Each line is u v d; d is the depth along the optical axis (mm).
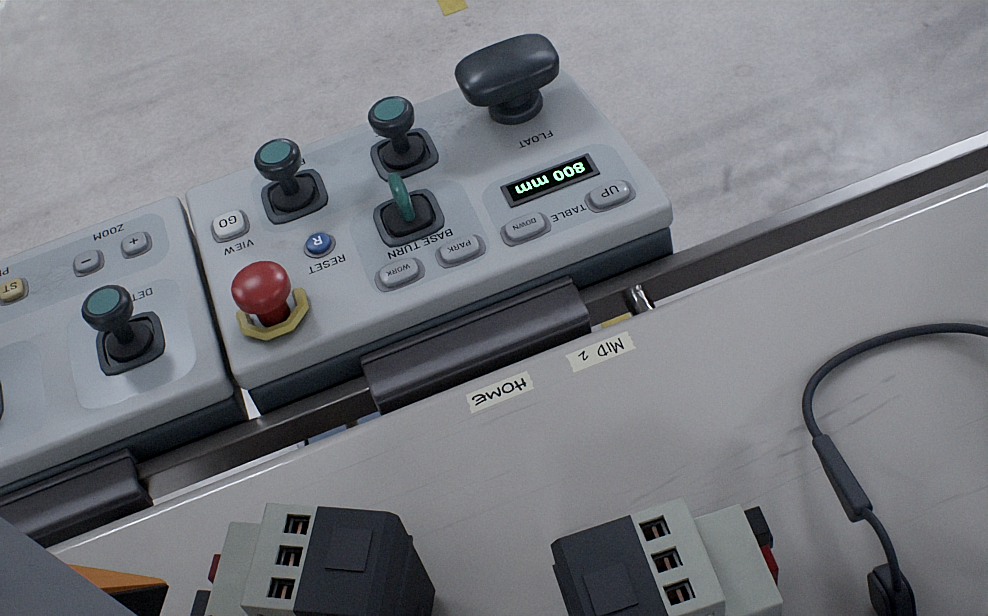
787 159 1713
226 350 686
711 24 1862
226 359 714
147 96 1944
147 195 1837
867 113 1736
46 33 2050
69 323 716
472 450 641
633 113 1793
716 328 659
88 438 669
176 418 681
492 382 661
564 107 754
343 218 730
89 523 677
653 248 713
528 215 699
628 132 1776
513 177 725
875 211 733
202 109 1913
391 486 637
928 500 595
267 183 759
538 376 659
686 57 1835
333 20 1975
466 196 722
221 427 699
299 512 536
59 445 666
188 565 629
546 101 760
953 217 675
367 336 685
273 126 1875
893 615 552
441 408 657
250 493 646
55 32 2049
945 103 1727
